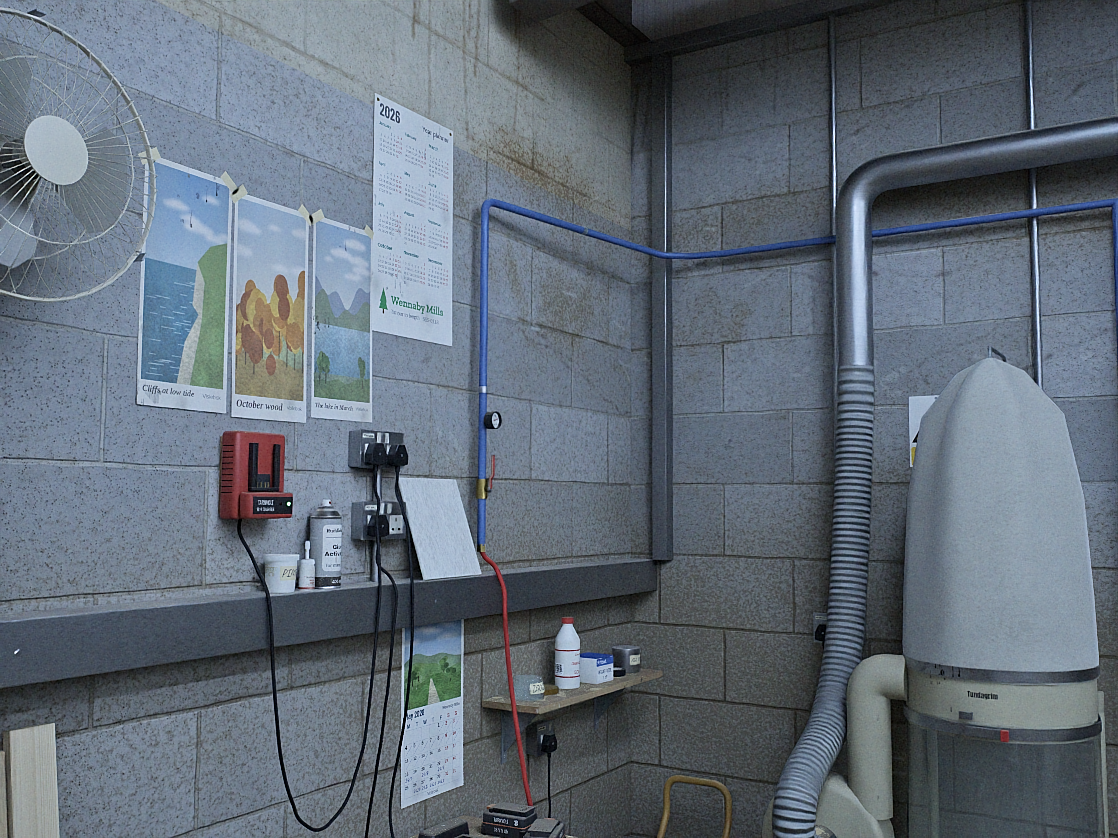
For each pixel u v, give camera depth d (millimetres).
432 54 2629
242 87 2097
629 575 3216
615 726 3312
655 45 3463
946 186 2988
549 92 3105
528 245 2977
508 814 2412
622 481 3410
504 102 2899
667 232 3407
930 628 2464
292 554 2093
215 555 1999
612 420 3366
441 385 2613
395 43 2508
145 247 1889
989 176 2928
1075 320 2788
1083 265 2787
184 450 1946
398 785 2423
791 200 3230
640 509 3432
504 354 2855
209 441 1996
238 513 1985
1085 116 2810
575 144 3225
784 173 3248
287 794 1990
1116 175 2761
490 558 2766
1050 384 2810
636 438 3457
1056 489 2432
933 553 2500
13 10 1481
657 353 3382
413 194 2543
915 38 3063
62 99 1594
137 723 1842
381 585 2241
